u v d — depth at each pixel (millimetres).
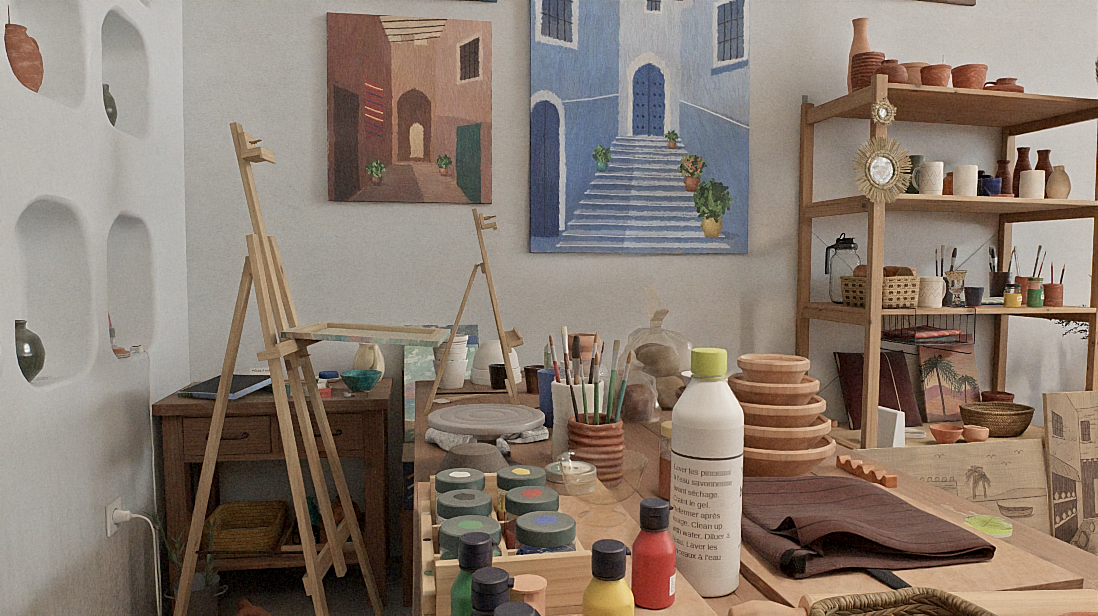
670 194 2866
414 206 2717
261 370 2608
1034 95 2591
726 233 2919
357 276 2696
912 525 939
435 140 2694
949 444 2596
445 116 2695
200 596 2075
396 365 2744
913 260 3120
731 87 2886
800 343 3002
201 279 2595
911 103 2714
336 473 2170
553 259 2828
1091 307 2726
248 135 1929
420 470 1298
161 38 2320
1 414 1398
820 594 704
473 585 522
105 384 1890
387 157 2666
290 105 2612
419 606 779
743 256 2972
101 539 1845
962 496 2580
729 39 2873
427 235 2733
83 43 1781
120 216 2061
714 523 792
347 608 2361
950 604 589
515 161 2775
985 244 3182
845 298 2776
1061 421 2665
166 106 2375
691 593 714
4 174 1415
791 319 3031
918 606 606
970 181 2600
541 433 1509
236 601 2395
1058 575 810
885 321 3114
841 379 3017
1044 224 3234
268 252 1959
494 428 1155
